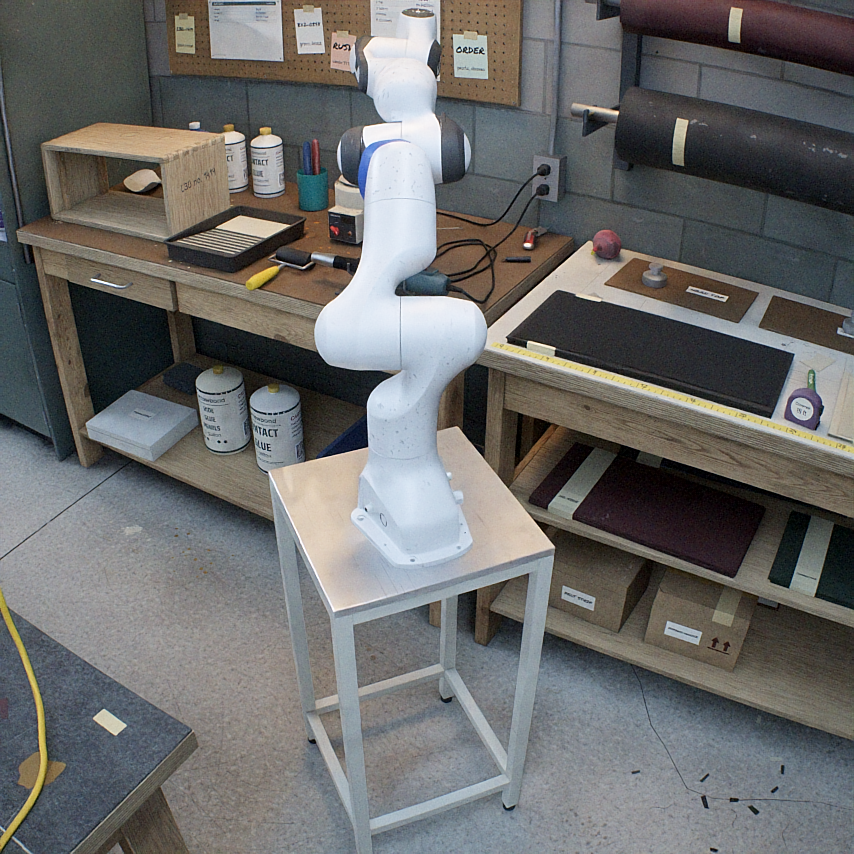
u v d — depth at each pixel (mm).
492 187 2385
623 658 2062
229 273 2120
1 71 2247
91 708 1074
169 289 2241
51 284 2591
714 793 1877
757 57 1825
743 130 1601
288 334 2116
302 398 3036
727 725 2046
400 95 1380
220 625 2363
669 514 1946
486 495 1539
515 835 1815
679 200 2120
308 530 1462
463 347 1286
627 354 1741
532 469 2122
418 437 1374
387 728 2078
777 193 1645
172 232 2271
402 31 1690
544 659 2262
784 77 1814
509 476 2052
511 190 2359
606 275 2103
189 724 2071
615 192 2203
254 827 1827
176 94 2801
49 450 3055
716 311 1938
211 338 3311
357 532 1458
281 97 2591
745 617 1906
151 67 2797
